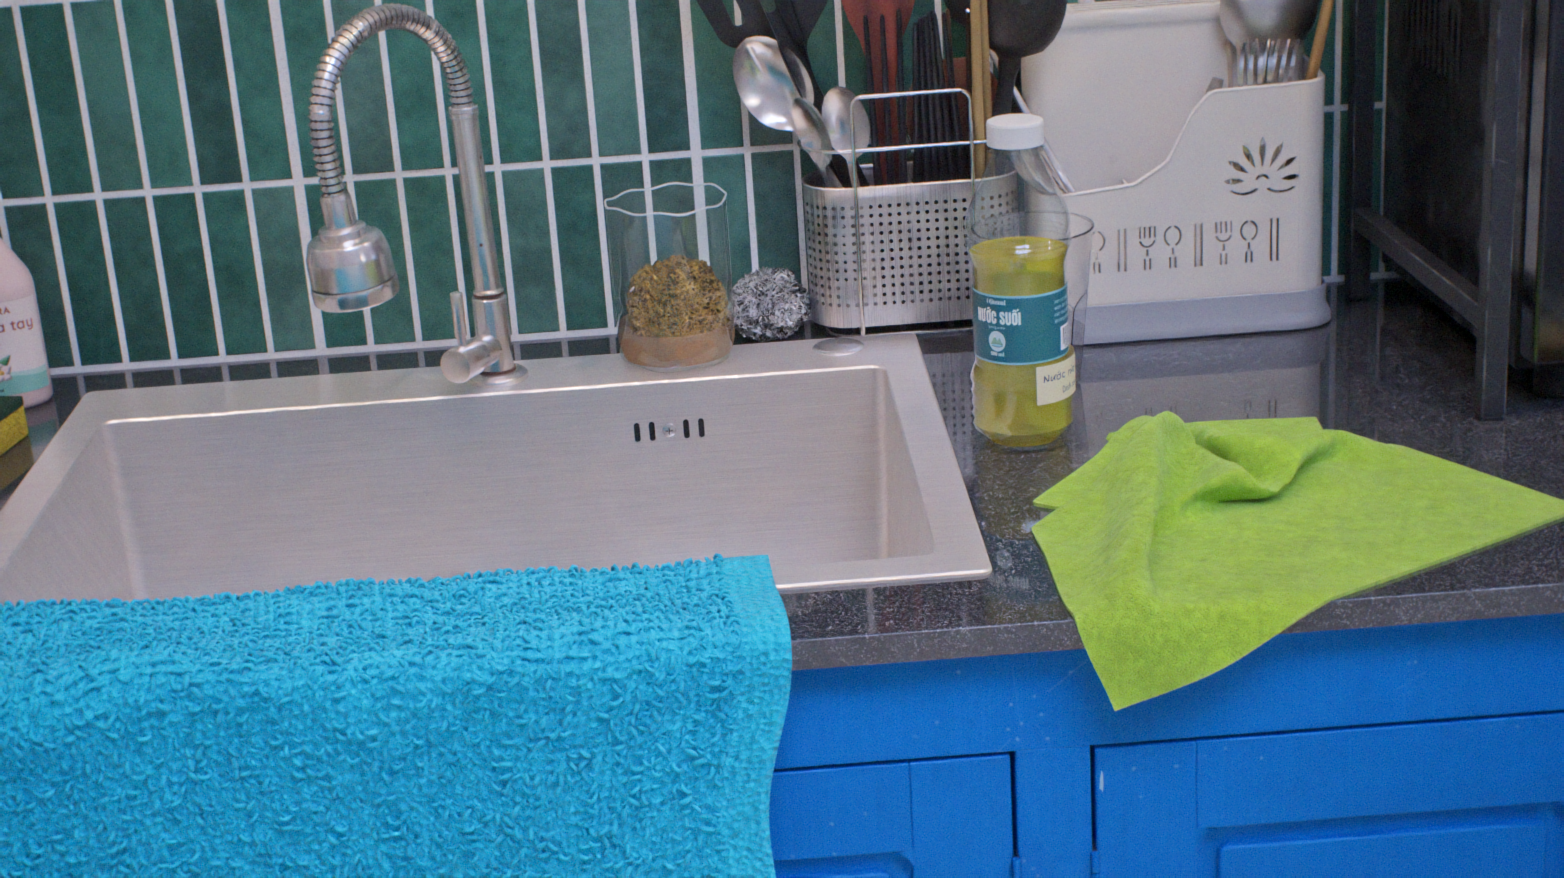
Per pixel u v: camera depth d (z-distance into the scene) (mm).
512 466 1754
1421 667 1348
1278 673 1346
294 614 1357
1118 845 1380
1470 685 1353
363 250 1602
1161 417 1503
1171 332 1759
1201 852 1393
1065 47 1752
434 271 1844
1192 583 1338
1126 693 1311
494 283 1735
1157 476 1424
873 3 1739
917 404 1653
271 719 1301
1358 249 1805
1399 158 1765
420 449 1747
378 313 1854
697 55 1795
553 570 1387
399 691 1293
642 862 1336
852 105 1733
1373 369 1671
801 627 1322
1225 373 1683
